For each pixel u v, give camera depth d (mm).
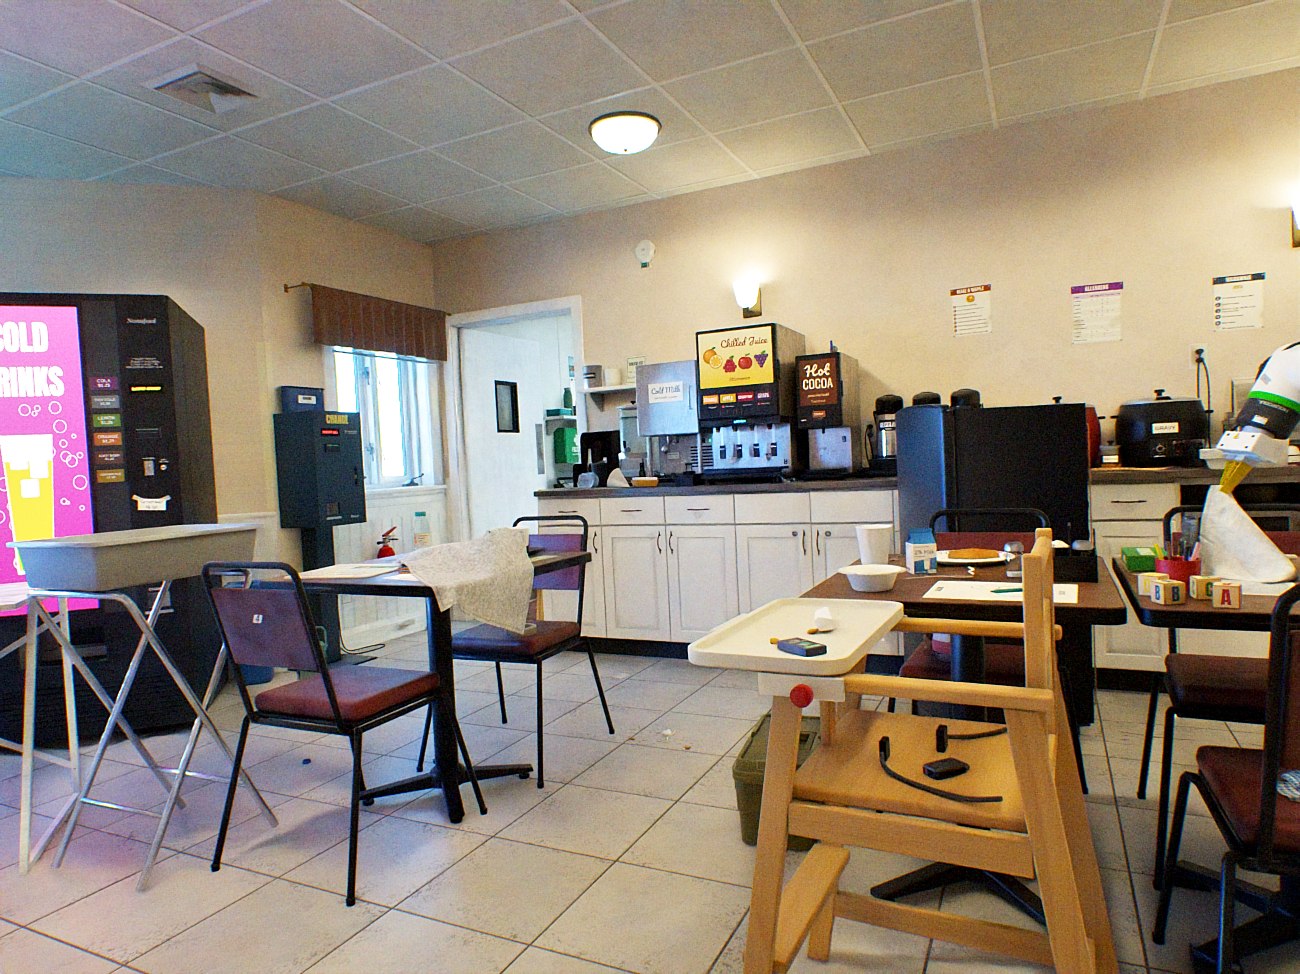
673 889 1993
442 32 2875
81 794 2311
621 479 4362
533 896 1993
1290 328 3539
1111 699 3273
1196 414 3421
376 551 5057
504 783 2713
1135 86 3600
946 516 2826
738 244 4624
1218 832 2143
